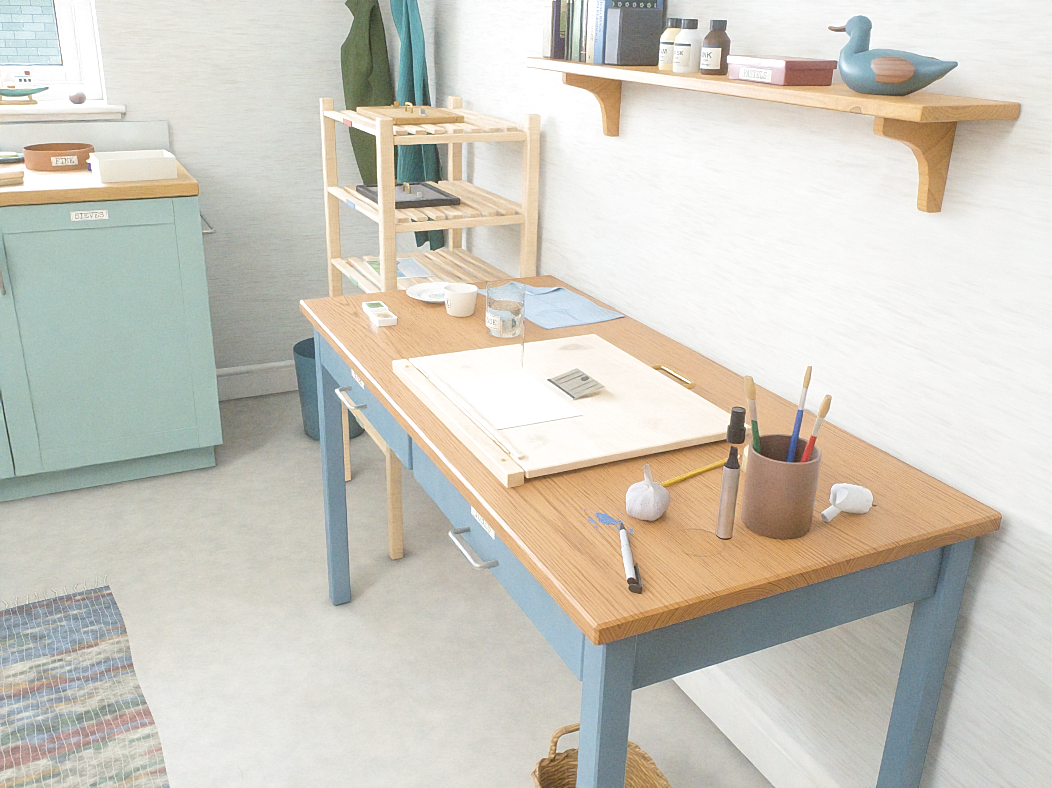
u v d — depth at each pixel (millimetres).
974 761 1389
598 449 1361
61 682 2036
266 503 2797
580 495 1277
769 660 1799
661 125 1873
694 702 2034
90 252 2579
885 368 1438
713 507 1255
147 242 2633
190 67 3095
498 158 2573
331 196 2617
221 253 3339
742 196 1682
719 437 1429
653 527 1203
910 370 1395
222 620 2263
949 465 1356
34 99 3021
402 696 2029
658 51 1755
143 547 2556
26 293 2545
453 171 2746
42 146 2849
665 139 1867
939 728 1441
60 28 3059
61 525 2652
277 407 3464
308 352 3271
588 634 1024
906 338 1394
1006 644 1310
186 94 3117
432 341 1851
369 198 2438
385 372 1688
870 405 1476
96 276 2606
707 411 1501
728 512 1164
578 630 1101
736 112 1665
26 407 2640
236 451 3116
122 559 2499
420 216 2266
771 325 1660
